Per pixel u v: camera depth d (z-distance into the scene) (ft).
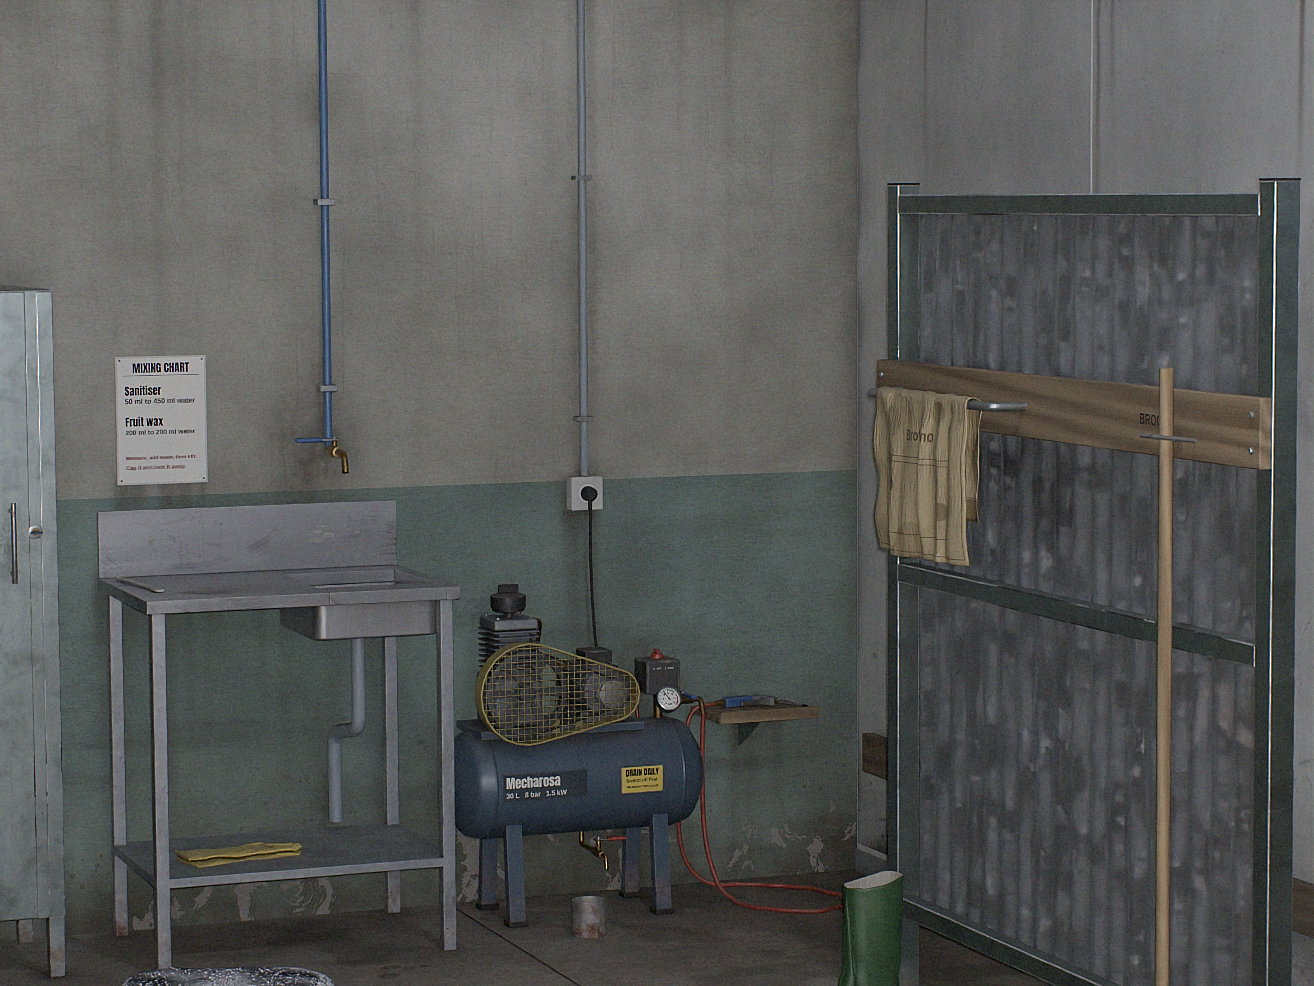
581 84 27.522
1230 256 19.106
